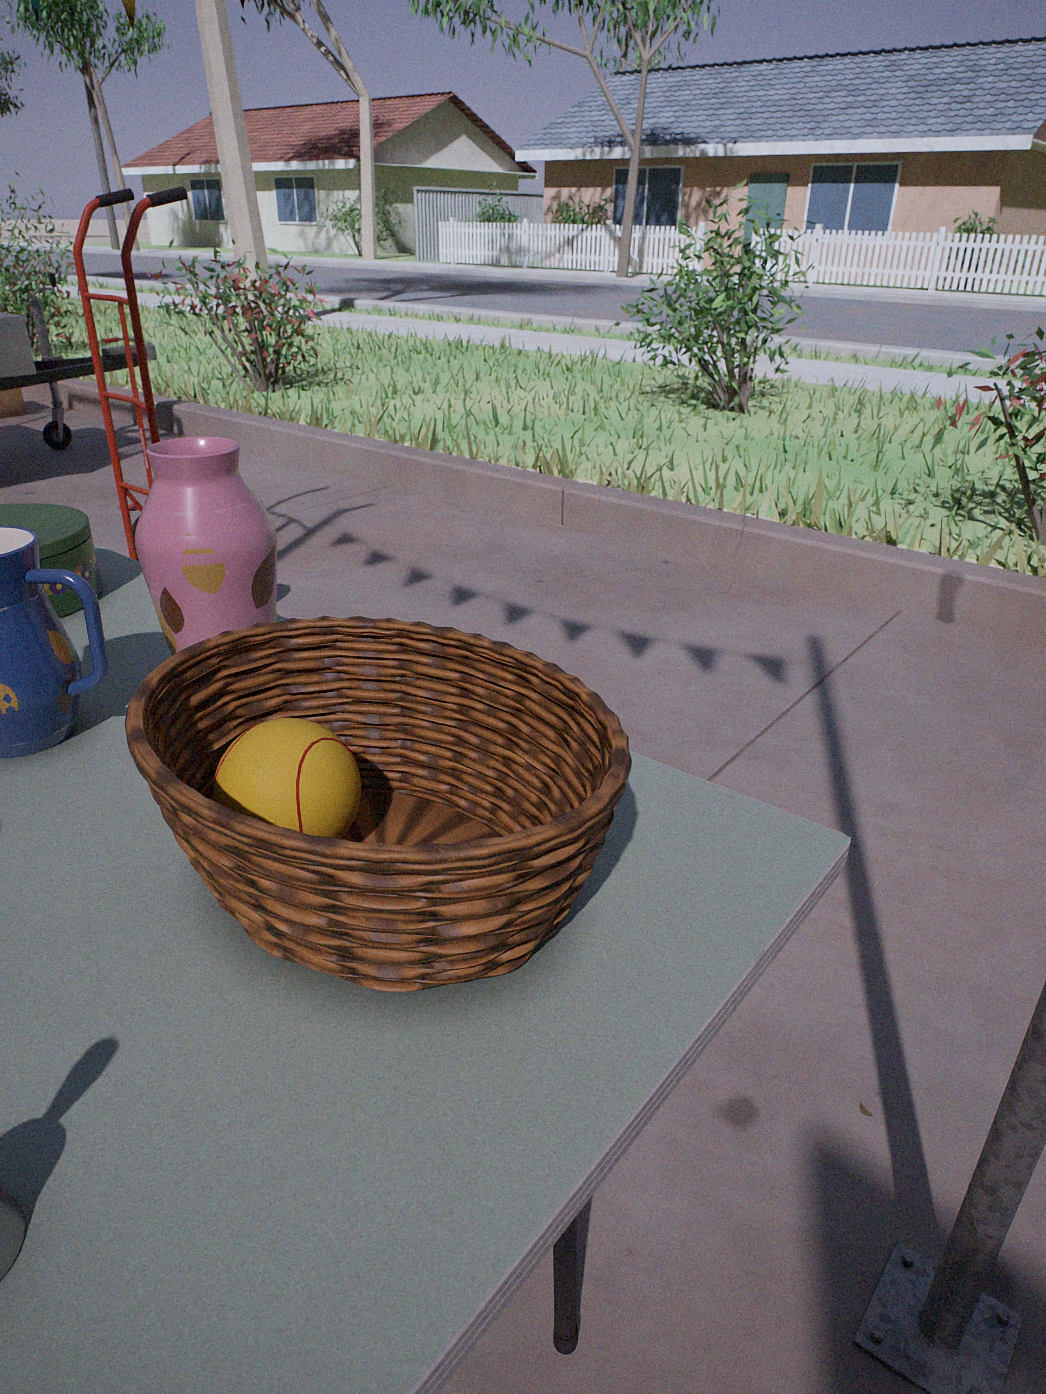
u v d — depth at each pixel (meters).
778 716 2.388
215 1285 0.386
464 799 0.691
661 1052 0.498
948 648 2.778
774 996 1.524
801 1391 1.006
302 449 4.664
